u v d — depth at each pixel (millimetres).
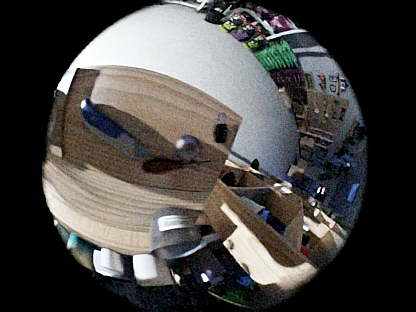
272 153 1847
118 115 100
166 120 144
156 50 389
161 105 130
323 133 1572
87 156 83
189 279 301
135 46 246
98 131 76
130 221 172
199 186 227
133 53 294
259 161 1659
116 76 65
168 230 140
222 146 214
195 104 154
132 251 141
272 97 1250
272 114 1394
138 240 188
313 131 2089
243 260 167
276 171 2430
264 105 1218
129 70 73
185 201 227
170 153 168
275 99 1309
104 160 109
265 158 1744
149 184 169
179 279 443
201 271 258
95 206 108
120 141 103
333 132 976
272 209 573
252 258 150
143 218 188
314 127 1853
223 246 495
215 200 374
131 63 355
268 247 136
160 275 110
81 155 72
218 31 414
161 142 154
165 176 179
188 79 680
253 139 1351
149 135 140
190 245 189
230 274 3303
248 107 1092
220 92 862
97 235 86
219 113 172
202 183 228
